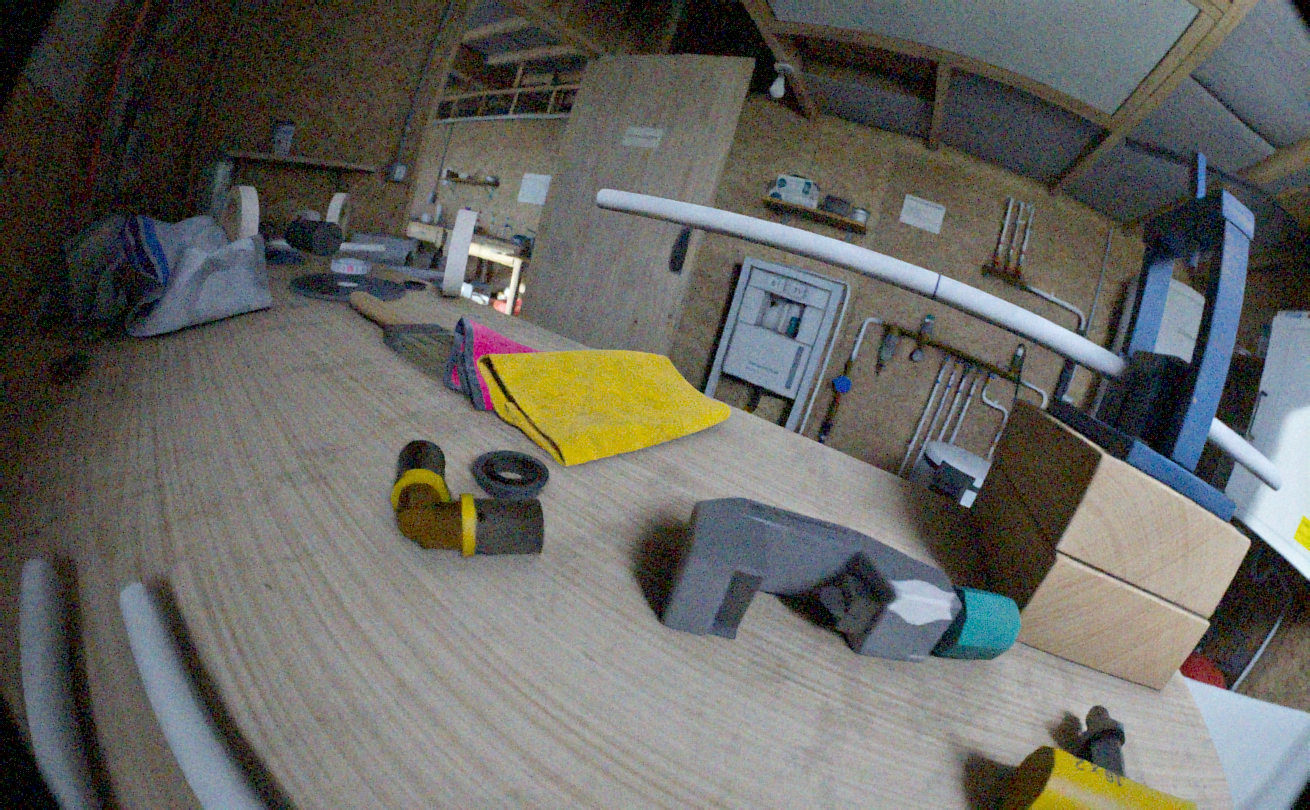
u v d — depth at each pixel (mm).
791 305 2246
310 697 71
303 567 107
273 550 105
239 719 53
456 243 470
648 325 2089
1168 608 118
